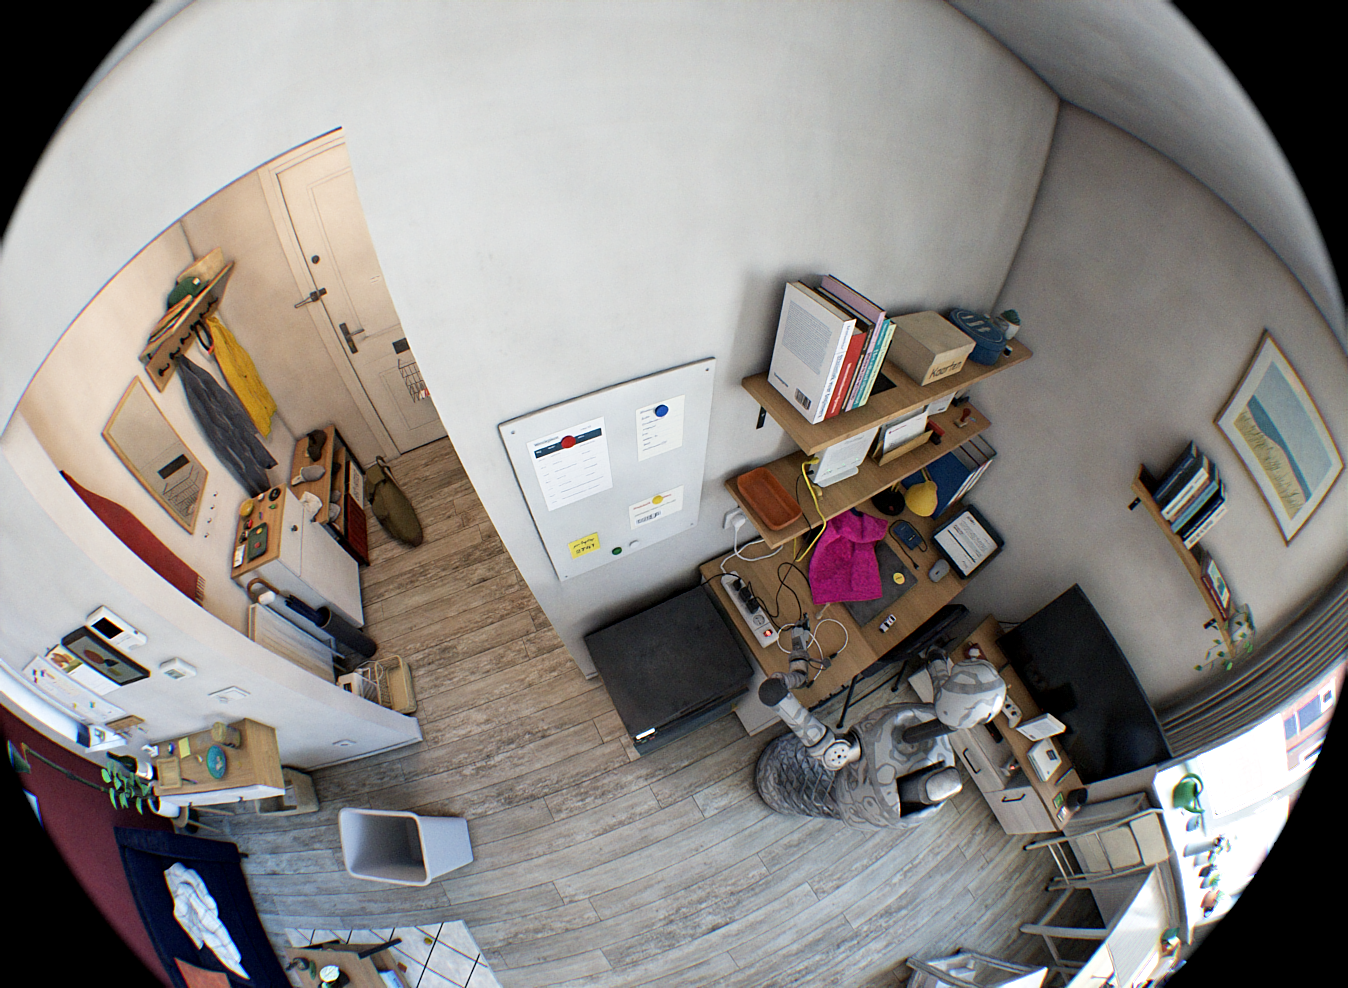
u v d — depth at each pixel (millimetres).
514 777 1624
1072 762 1028
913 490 1342
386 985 676
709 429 987
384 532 2419
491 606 2156
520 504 876
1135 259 614
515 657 1991
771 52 393
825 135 534
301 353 1912
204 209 980
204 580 1006
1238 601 443
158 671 564
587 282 592
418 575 2248
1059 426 1122
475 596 2187
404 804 1466
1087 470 1052
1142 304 657
